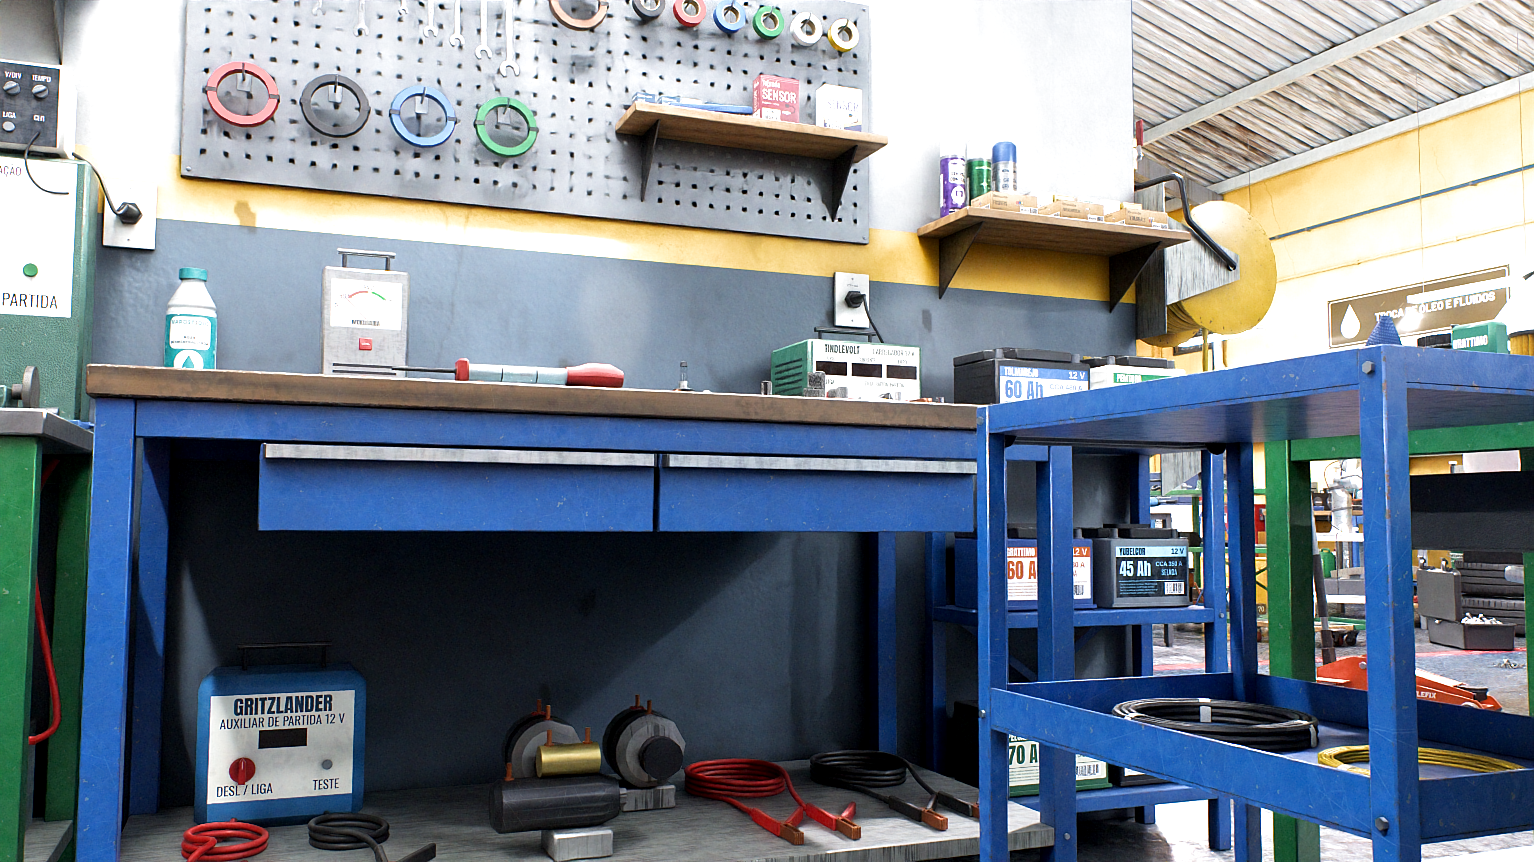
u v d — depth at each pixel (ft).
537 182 8.079
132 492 5.112
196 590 7.208
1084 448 8.824
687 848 6.193
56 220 6.675
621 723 7.046
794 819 6.575
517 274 8.041
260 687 6.542
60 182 6.693
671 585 8.305
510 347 7.994
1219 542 8.812
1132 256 9.580
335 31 7.654
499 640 7.851
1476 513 5.112
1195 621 8.695
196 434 5.185
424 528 5.510
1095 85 9.911
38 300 6.619
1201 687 5.295
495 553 7.875
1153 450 9.026
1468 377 3.275
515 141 8.041
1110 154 9.925
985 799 4.822
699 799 7.281
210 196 7.369
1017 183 9.567
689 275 8.493
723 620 8.430
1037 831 6.610
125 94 7.229
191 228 7.319
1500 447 4.723
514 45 8.078
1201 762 3.730
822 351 7.967
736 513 6.078
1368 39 34.814
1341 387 3.283
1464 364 3.272
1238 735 4.305
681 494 5.976
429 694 7.668
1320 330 41.582
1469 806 3.179
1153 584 8.779
